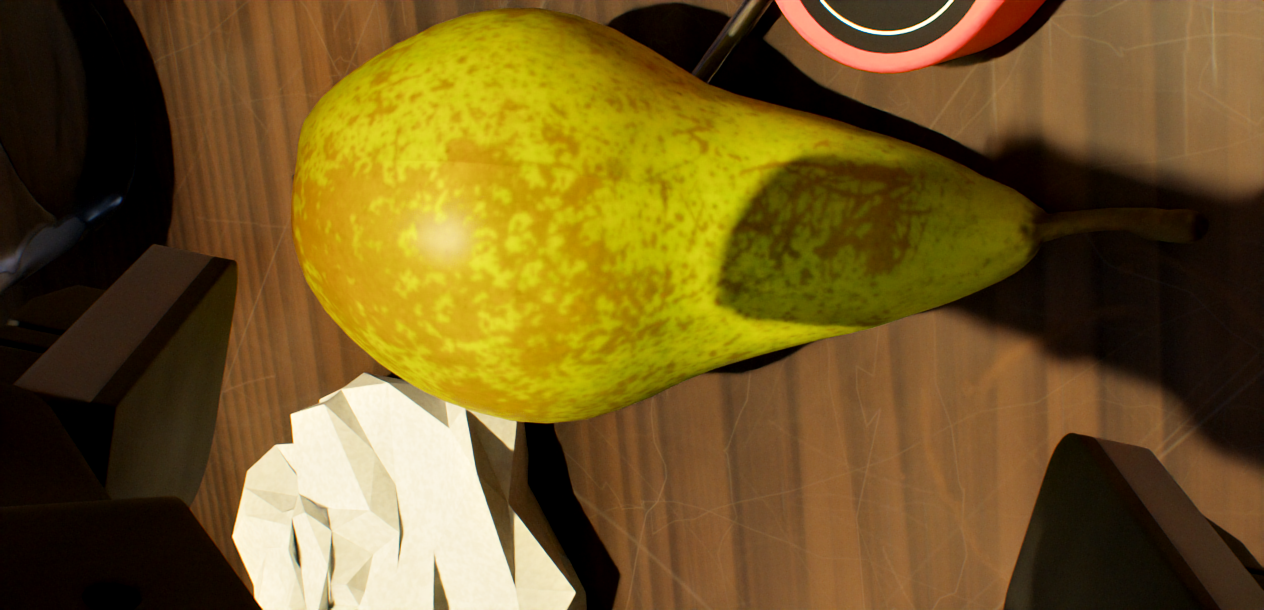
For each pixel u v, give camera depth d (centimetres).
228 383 33.9
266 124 31.1
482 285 19.9
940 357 23.4
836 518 25.2
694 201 20.4
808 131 21.2
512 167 19.8
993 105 21.9
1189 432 21.4
